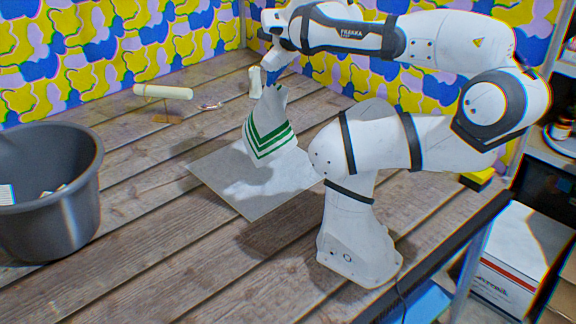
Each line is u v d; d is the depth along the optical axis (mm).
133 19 1830
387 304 1118
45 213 1089
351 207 1120
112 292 1145
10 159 1283
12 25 1560
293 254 1237
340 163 973
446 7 1407
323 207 1375
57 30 1661
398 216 1345
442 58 864
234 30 2177
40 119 1755
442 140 877
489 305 2055
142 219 1341
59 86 1753
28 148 1302
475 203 1385
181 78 2000
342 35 931
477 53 820
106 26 1772
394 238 1279
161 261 1220
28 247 1148
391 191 1429
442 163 891
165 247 1258
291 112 1783
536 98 789
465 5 1360
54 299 1130
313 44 973
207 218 1343
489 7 1311
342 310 1102
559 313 1849
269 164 1534
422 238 1278
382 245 1161
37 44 1638
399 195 1414
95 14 1725
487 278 2001
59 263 1217
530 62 1287
